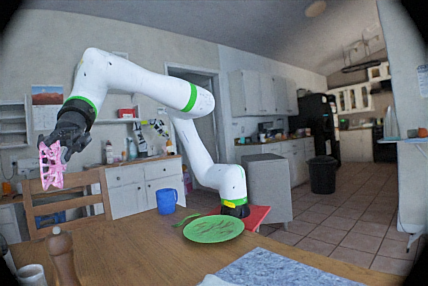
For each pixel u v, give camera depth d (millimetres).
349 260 1457
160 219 814
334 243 1737
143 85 691
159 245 600
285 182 2051
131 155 2351
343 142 5534
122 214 1955
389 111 1486
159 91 731
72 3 1945
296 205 2822
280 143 3394
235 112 3458
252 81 3433
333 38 4001
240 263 470
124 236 679
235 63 3651
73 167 2060
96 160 2208
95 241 649
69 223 979
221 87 3401
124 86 658
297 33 3593
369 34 4063
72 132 508
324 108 4102
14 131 1528
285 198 2057
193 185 4417
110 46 2331
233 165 1009
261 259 476
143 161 2089
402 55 1559
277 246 529
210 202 3381
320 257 451
